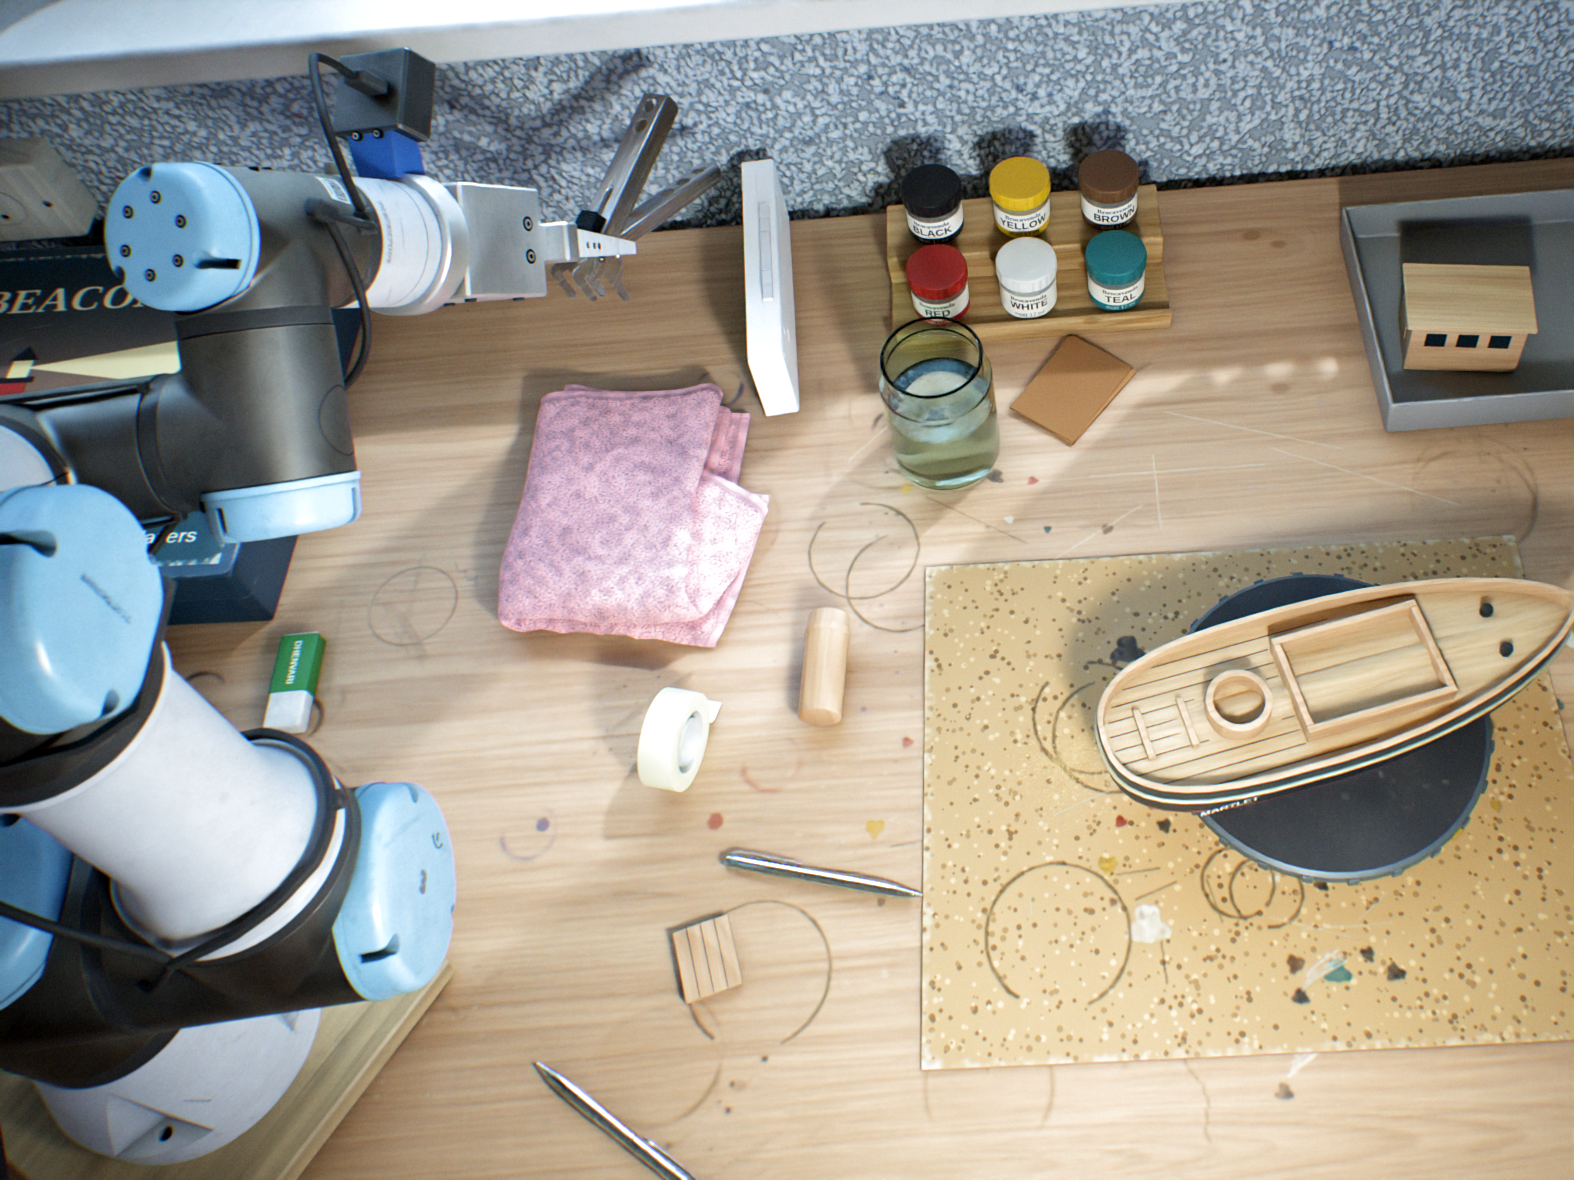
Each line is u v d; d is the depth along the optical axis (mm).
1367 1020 766
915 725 875
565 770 871
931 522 954
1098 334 1033
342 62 756
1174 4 992
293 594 949
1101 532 943
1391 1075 753
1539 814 822
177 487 648
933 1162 742
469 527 971
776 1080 768
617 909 823
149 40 912
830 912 815
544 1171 749
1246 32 1015
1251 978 781
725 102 1040
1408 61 1046
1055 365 1014
